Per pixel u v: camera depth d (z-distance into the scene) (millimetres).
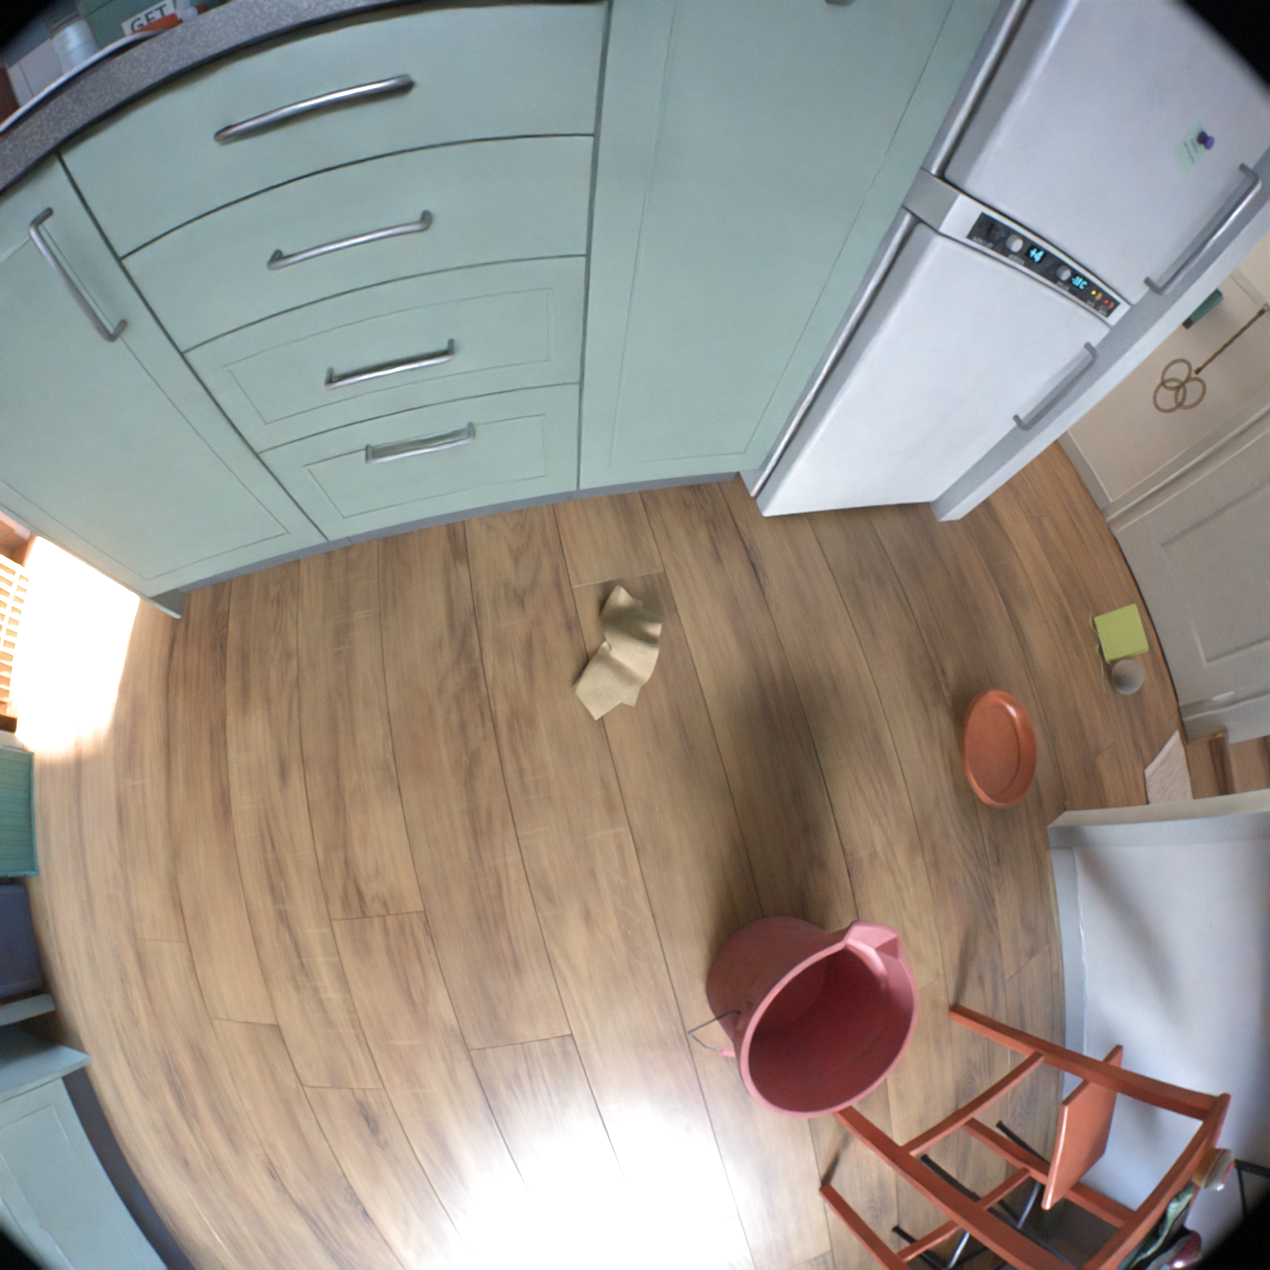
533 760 786
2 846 412
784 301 498
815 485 868
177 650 761
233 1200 309
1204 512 808
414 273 362
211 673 758
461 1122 528
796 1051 555
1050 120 143
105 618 753
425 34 136
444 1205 435
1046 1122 500
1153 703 1004
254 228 240
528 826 747
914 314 449
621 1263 400
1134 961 488
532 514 951
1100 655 1028
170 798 657
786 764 826
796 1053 549
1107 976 550
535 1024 624
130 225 161
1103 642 1021
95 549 486
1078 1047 552
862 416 665
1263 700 629
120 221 151
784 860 764
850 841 785
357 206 269
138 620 767
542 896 708
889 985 520
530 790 768
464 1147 505
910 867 773
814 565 982
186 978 531
